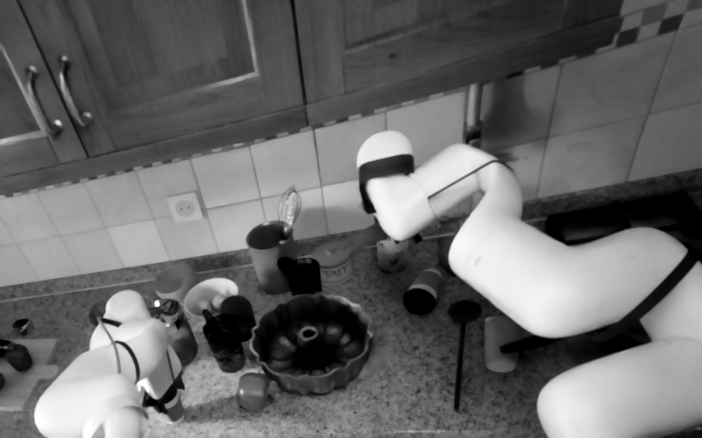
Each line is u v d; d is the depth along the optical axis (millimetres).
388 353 1257
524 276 609
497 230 660
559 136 1263
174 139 1049
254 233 1473
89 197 1562
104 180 1514
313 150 1359
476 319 1247
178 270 1644
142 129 1045
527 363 1140
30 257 1765
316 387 1188
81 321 1698
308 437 1185
